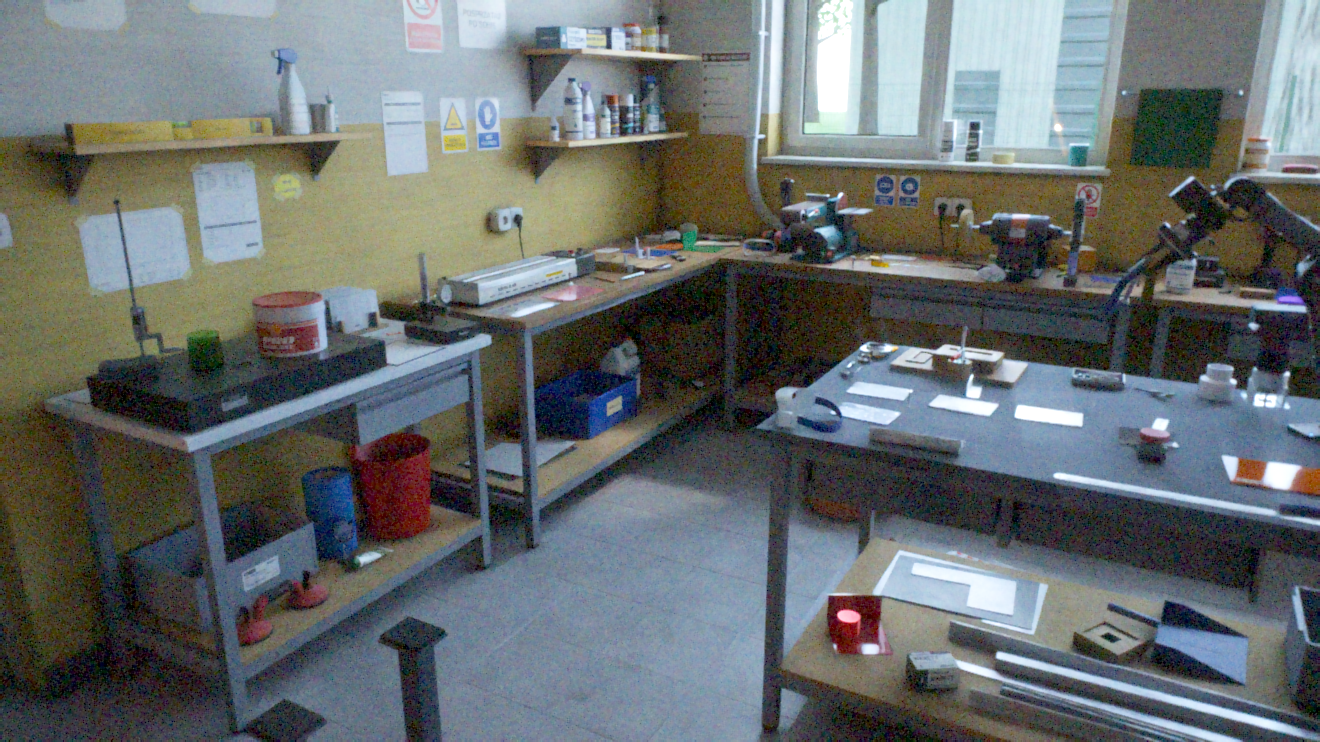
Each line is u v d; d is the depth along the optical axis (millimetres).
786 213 4138
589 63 4377
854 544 3432
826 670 2353
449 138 3616
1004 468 1940
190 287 2746
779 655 2362
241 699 2402
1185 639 2482
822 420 2224
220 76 2734
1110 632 2465
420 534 3078
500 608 3007
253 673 2427
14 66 2255
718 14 4711
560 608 3007
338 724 2457
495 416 4129
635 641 2826
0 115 2244
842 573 2863
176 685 2617
